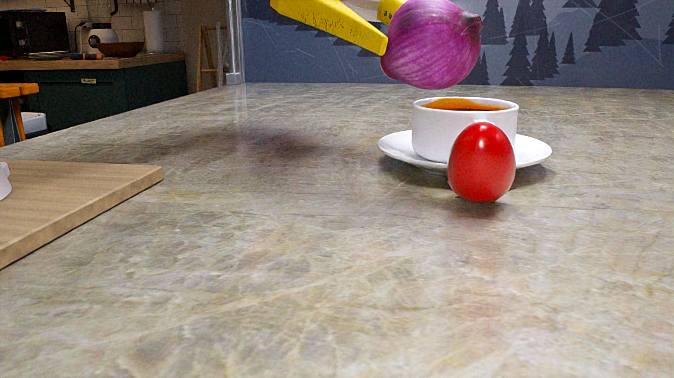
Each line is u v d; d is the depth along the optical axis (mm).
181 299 254
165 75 2777
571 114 777
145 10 2940
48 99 2550
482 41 1149
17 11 2685
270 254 305
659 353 204
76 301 252
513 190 417
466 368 200
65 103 2534
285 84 1232
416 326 229
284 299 254
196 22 2894
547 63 1134
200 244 320
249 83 1270
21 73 3220
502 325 228
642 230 331
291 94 1043
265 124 719
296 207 384
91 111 2514
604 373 194
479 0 1124
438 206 382
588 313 236
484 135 342
